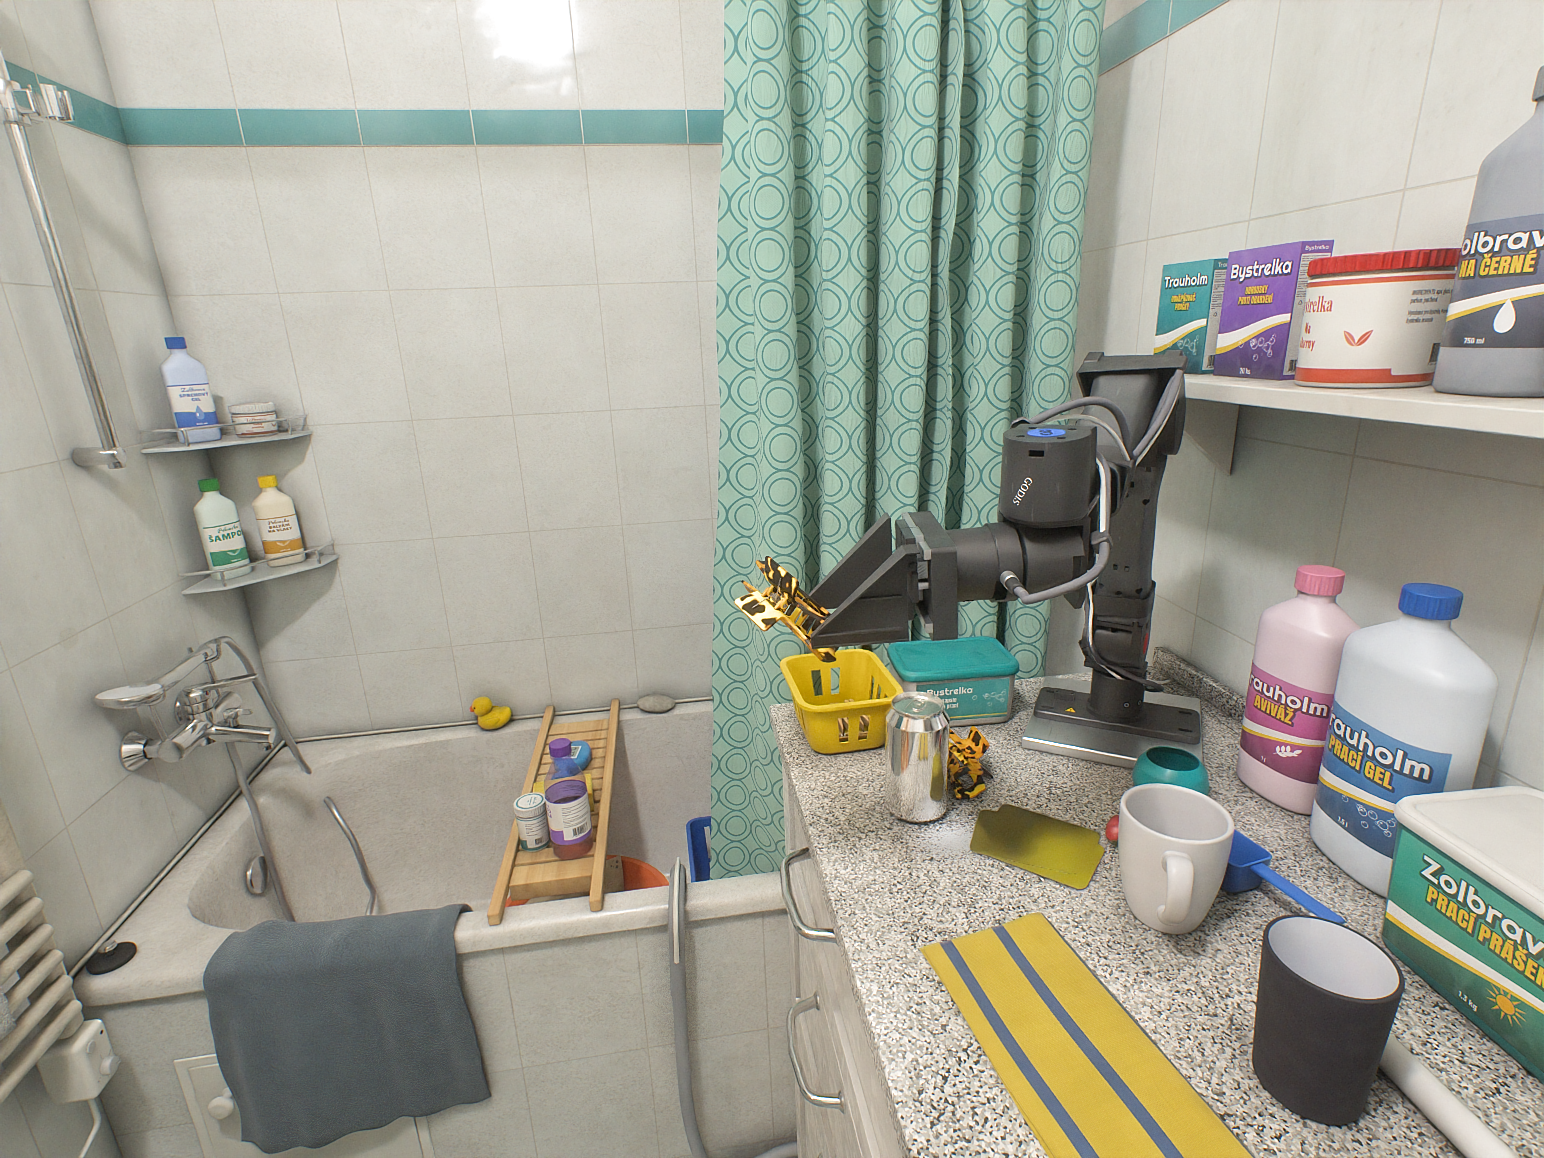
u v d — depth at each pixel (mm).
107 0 1340
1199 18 988
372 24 1401
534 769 1554
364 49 1410
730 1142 1374
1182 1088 525
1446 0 693
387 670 1744
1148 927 669
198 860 1358
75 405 1222
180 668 1327
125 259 1367
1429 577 747
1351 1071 485
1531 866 540
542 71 1458
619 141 1508
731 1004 1287
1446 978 584
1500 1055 547
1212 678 1049
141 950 1161
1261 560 953
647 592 1779
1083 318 1300
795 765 936
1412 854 601
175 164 1419
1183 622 1108
